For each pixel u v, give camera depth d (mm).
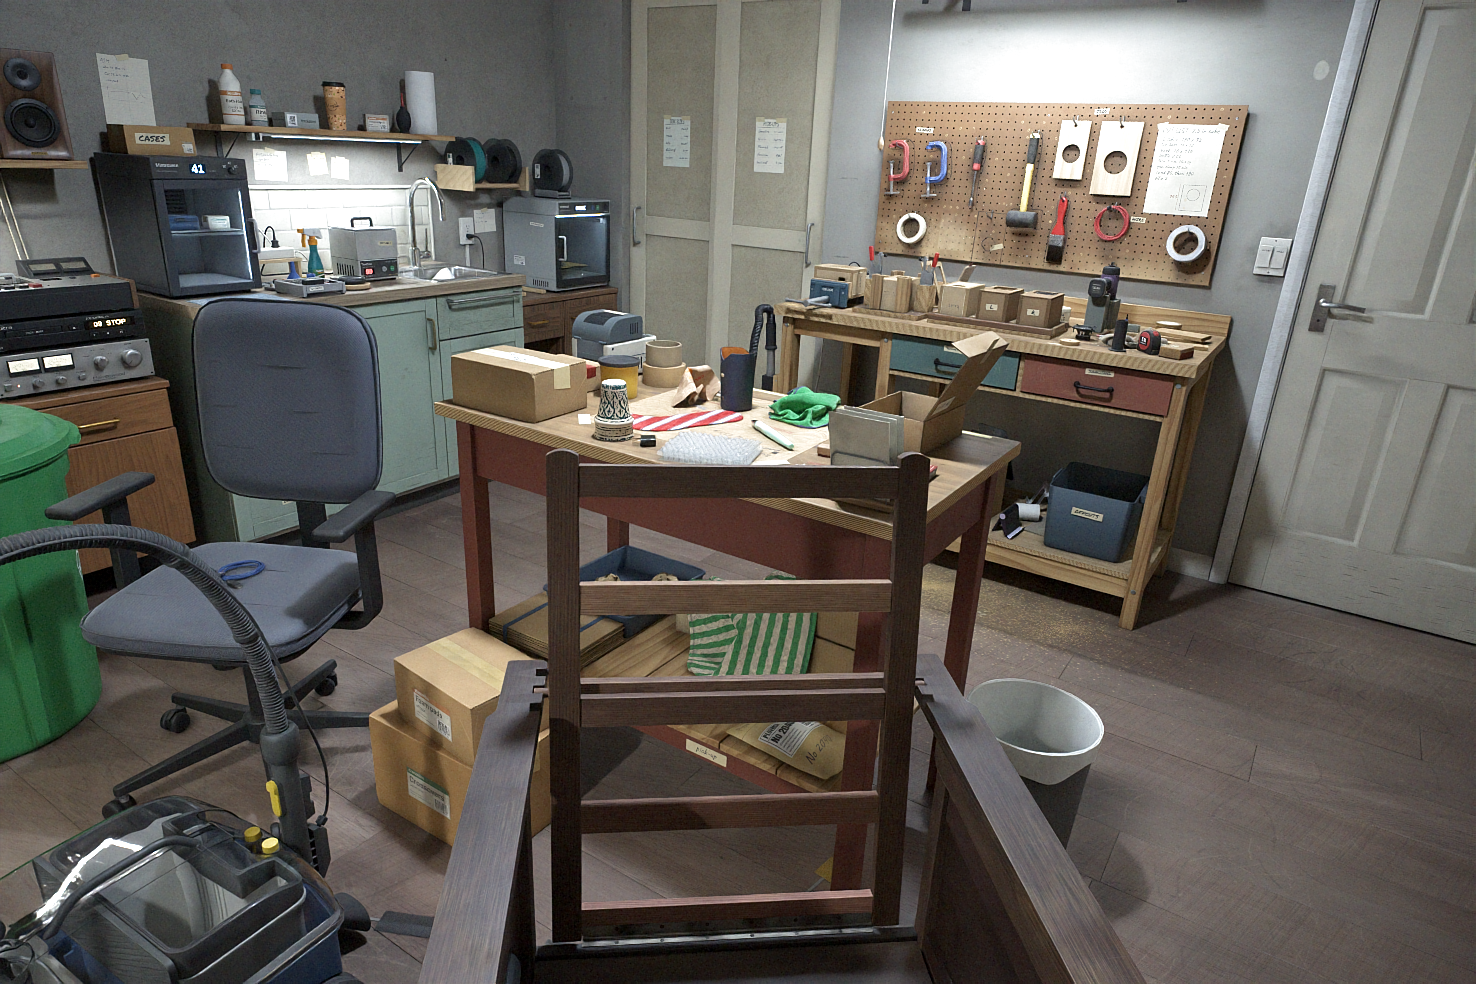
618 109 4252
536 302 4086
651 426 1871
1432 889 1948
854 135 3660
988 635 2899
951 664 2051
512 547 3364
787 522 1600
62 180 2860
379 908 1772
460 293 3538
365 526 1942
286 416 2113
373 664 2583
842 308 3319
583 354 2237
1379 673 2787
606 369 2044
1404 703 2635
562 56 4347
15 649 2054
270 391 2103
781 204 3950
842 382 3888
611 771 2188
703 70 4023
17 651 2058
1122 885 1916
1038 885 954
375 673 2541
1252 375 3116
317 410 2101
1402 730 2504
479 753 1117
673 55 4085
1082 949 879
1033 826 1039
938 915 1296
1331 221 2882
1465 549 2925
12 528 1993
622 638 2179
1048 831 1032
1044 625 2980
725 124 3987
